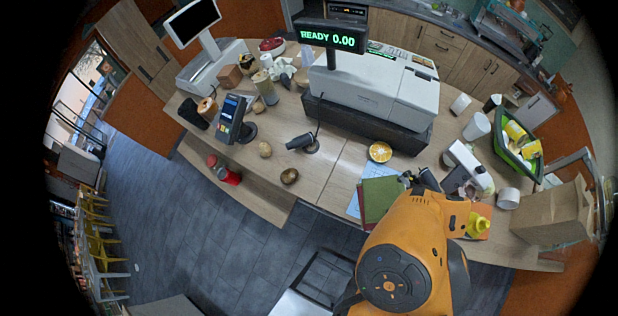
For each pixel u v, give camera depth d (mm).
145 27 628
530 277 531
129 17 403
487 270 924
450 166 453
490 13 784
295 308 422
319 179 496
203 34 476
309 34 311
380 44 514
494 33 861
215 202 1366
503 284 792
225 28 1578
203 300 925
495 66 1032
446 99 605
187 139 846
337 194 476
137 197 1367
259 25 2070
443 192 455
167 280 950
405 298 89
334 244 1207
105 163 1689
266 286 1056
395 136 459
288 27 2438
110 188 1415
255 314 925
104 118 578
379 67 401
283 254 1180
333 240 1220
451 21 1058
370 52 435
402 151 512
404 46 1476
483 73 1190
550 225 183
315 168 511
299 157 528
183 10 324
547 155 889
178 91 750
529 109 1066
